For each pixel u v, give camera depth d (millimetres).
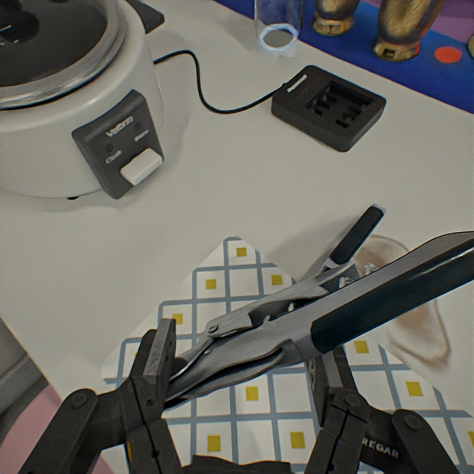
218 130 461
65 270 374
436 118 443
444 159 411
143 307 348
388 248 361
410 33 463
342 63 507
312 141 440
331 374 153
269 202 399
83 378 320
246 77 508
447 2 552
